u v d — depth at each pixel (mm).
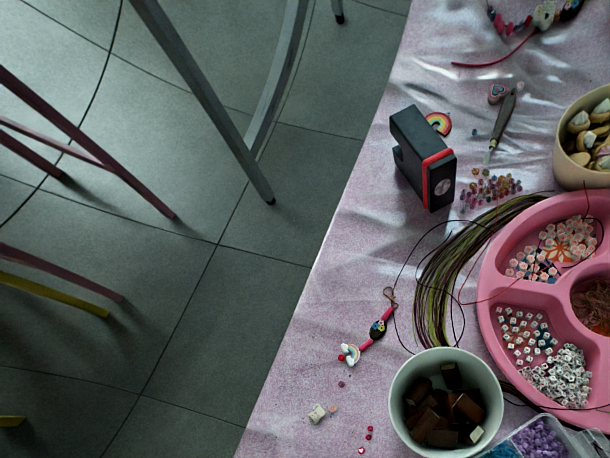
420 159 410
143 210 1432
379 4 1643
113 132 1524
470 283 441
